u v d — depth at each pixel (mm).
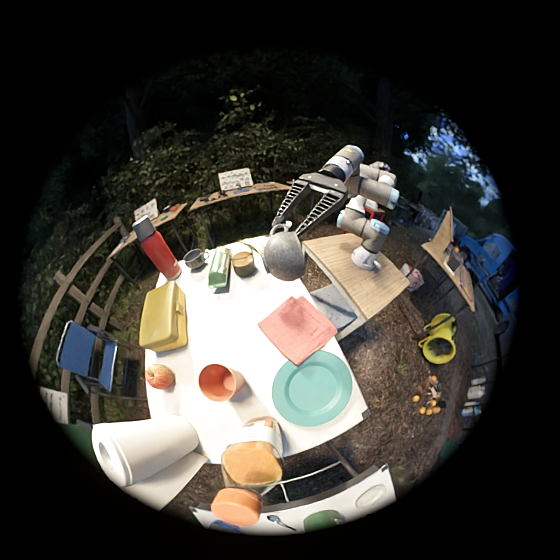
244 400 220
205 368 191
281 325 329
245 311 367
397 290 389
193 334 328
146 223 280
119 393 486
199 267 500
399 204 1779
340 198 176
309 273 1369
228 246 580
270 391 233
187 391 225
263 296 395
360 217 385
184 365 270
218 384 224
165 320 271
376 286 414
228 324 345
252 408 208
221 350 299
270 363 275
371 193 214
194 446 113
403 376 559
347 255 533
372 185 197
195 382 243
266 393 230
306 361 259
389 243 1752
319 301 871
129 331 990
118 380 578
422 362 548
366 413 154
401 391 481
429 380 376
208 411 197
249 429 130
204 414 190
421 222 3037
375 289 406
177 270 470
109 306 875
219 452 121
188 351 295
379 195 200
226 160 1518
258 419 176
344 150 156
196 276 474
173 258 441
